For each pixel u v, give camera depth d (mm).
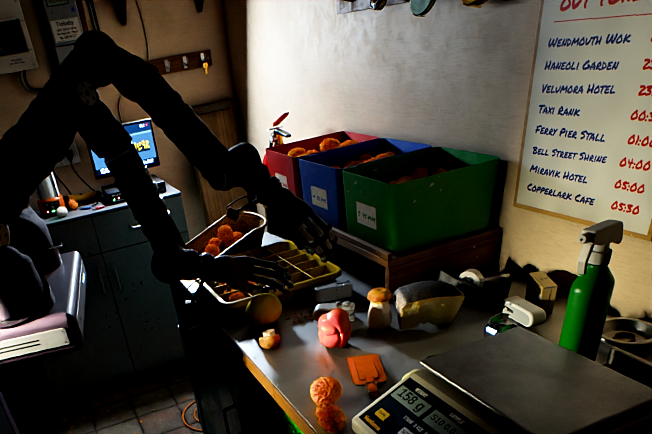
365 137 1722
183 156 2699
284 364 1167
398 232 1262
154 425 2564
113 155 1165
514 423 736
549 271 1251
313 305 1384
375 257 1315
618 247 1081
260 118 2444
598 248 888
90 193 2558
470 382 824
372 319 1206
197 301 1522
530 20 1105
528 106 1154
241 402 1505
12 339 1075
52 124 1032
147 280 2604
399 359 1116
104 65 1150
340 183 1416
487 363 859
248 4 2215
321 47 1826
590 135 1048
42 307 1090
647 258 1034
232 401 1550
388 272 1292
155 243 1289
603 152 1035
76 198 2529
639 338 1043
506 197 1300
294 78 2055
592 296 908
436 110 1425
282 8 1980
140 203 1236
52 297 1129
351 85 1736
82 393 2908
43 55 2315
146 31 2397
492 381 818
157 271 1252
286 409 1069
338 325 1135
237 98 2615
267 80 2266
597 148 1043
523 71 1155
